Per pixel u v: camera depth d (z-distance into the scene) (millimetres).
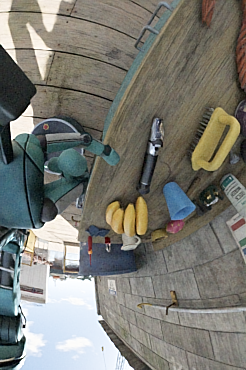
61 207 77
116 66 475
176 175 279
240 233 283
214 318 179
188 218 557
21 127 641
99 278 1938
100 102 698
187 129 179
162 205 385
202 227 499
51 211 66
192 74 91
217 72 74
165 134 188
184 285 449
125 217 278
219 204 395
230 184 276
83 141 108
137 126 172
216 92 107
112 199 317
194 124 169
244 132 132
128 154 216
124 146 201
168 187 282
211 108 125
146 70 95
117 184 275
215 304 226
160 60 80
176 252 615
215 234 413
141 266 901
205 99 124
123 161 227
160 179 282
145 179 236
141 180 245
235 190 254
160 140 172
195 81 100
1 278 109
